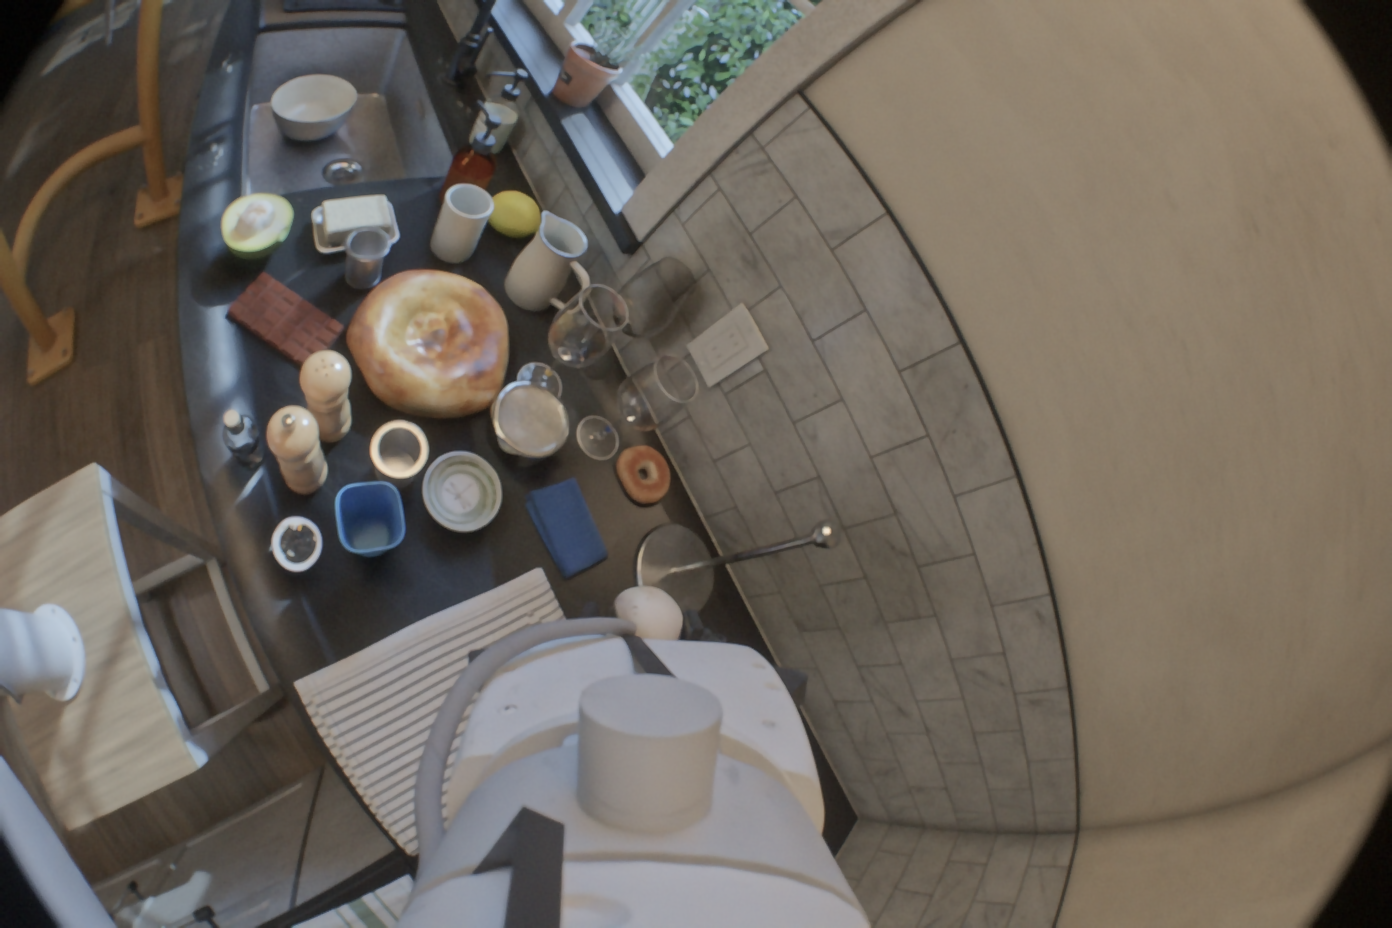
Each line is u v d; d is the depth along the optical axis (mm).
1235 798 194
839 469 543
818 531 458
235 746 667
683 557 671
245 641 723
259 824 482
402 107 751
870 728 651
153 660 281
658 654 148
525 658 133
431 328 520
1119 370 297
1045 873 381
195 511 785
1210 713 255
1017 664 449
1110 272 272
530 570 533
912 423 461
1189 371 242
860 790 720
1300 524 160
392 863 301
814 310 490
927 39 281
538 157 687
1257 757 179
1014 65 242
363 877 275
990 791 518
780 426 579
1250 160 111
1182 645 289
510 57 605
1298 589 162
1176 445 270
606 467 652
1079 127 232
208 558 703
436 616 442
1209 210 172
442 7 707
